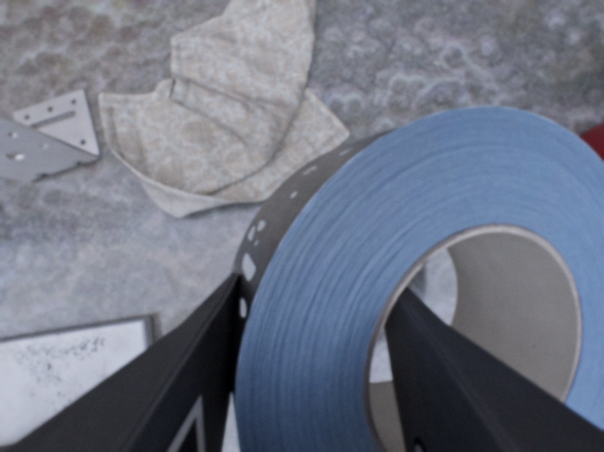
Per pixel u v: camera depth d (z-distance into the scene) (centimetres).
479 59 22.4
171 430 5.0
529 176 8.5
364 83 22.7
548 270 9.8
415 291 21.2
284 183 11.1
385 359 20.9
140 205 22.8
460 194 7.9
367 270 7.3
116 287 22.4
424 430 6.2
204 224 22.4
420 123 7.4
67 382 20.6
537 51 22.2
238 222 22.3
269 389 6.9
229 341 8.0
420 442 6.3
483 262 12.4
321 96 22.8
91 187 23.2
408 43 22.8
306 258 6.8
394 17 23.1
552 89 21.9
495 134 8.0
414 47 22.8
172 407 5.0
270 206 10.0
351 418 7.5
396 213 7.4
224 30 22.9
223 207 22.5
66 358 20.8
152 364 5.4
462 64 22.5
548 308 10.4
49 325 22.4
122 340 20.7
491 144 8.0
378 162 7.1
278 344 6.8
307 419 7.2
